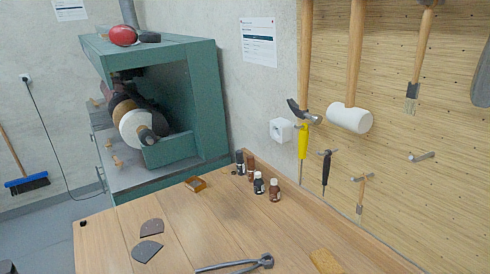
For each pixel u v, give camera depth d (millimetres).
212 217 952
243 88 1119
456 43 442
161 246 846
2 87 2160
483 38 411
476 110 446
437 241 571
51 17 2168
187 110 1297
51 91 2328
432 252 588
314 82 739
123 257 828
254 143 1178
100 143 1581
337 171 765
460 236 527
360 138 663
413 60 506
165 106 1659
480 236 497
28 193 2495
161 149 1260
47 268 1960
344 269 731
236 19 1011
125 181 1201
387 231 676
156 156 1259
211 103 1220
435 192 544
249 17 937
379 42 551
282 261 769
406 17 494
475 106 445
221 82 1280
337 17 618
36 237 2251
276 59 878
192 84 1148
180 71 1214
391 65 544
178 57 1083
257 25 911
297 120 850
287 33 800
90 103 2328
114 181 1209
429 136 522
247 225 904
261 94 1017
